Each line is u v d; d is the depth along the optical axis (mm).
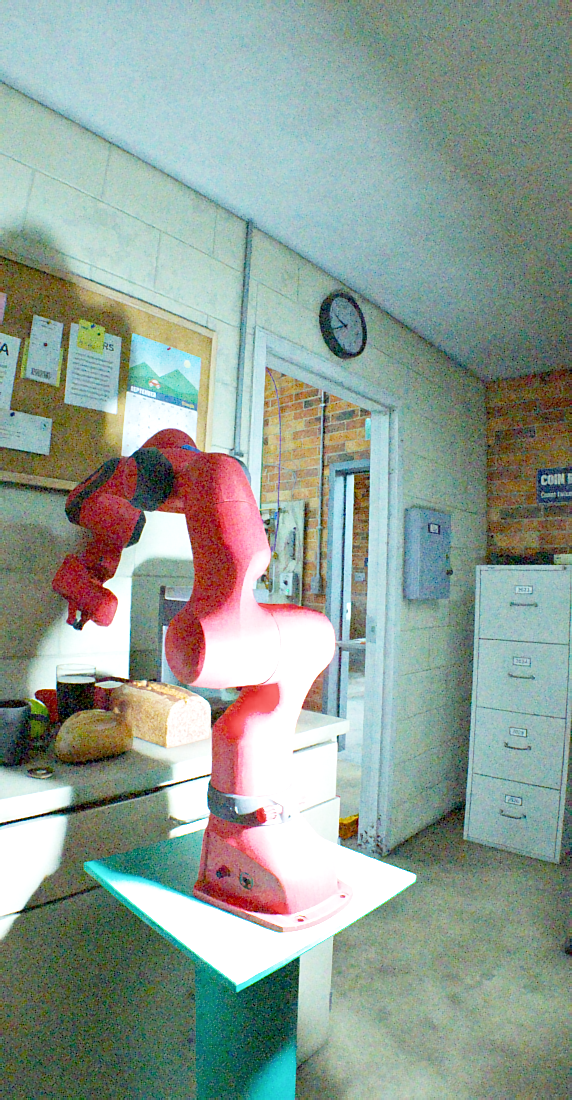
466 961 1577
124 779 853
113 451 1433
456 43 1083
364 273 2158
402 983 1480
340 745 3958
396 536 2458
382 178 1584
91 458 1385
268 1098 650
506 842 2373
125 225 1471
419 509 2491
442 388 2868
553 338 2623
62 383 1324
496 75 1160
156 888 685
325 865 674
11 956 696
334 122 1360
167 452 897
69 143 1329
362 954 1631
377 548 2516
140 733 1063
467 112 1289
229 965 534
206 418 1667
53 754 923
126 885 685
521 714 2403
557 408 3007
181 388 1595
